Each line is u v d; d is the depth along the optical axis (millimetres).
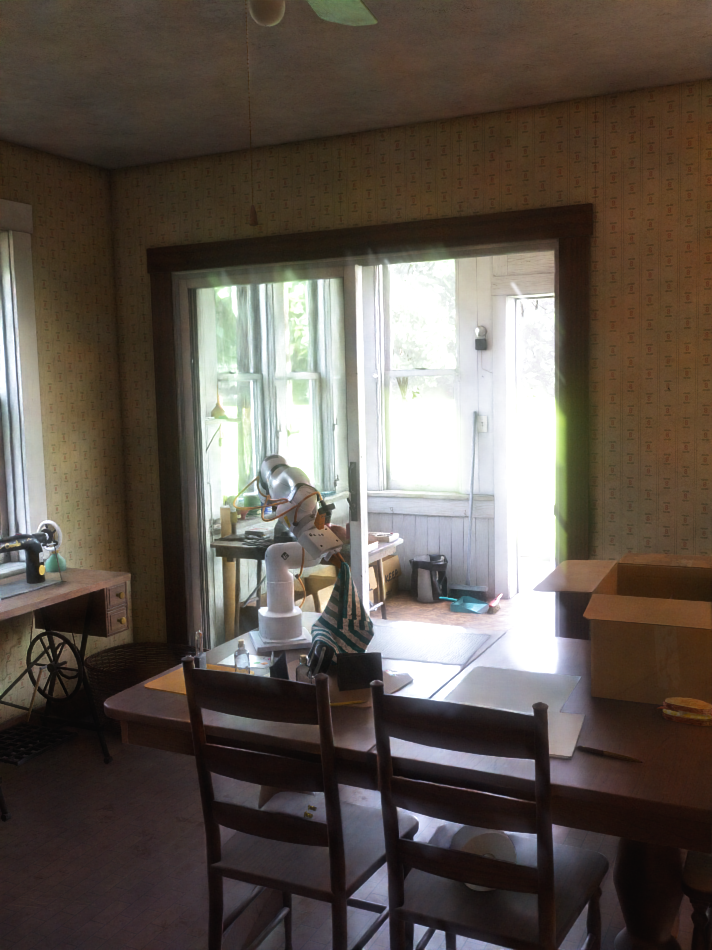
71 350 4241
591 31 2783
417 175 3773
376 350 6735
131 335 4486
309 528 2543
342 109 3532
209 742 2211
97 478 4415
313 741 2038
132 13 2561
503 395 6281
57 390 4169
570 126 3491
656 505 3496
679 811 1699
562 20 2690
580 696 2279
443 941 2570
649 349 3449
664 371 3434
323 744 1933
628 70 3154
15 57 2884
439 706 1777
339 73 3112
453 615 6031
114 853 3093
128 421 4548
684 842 1746
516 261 6164
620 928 2609
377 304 6707
